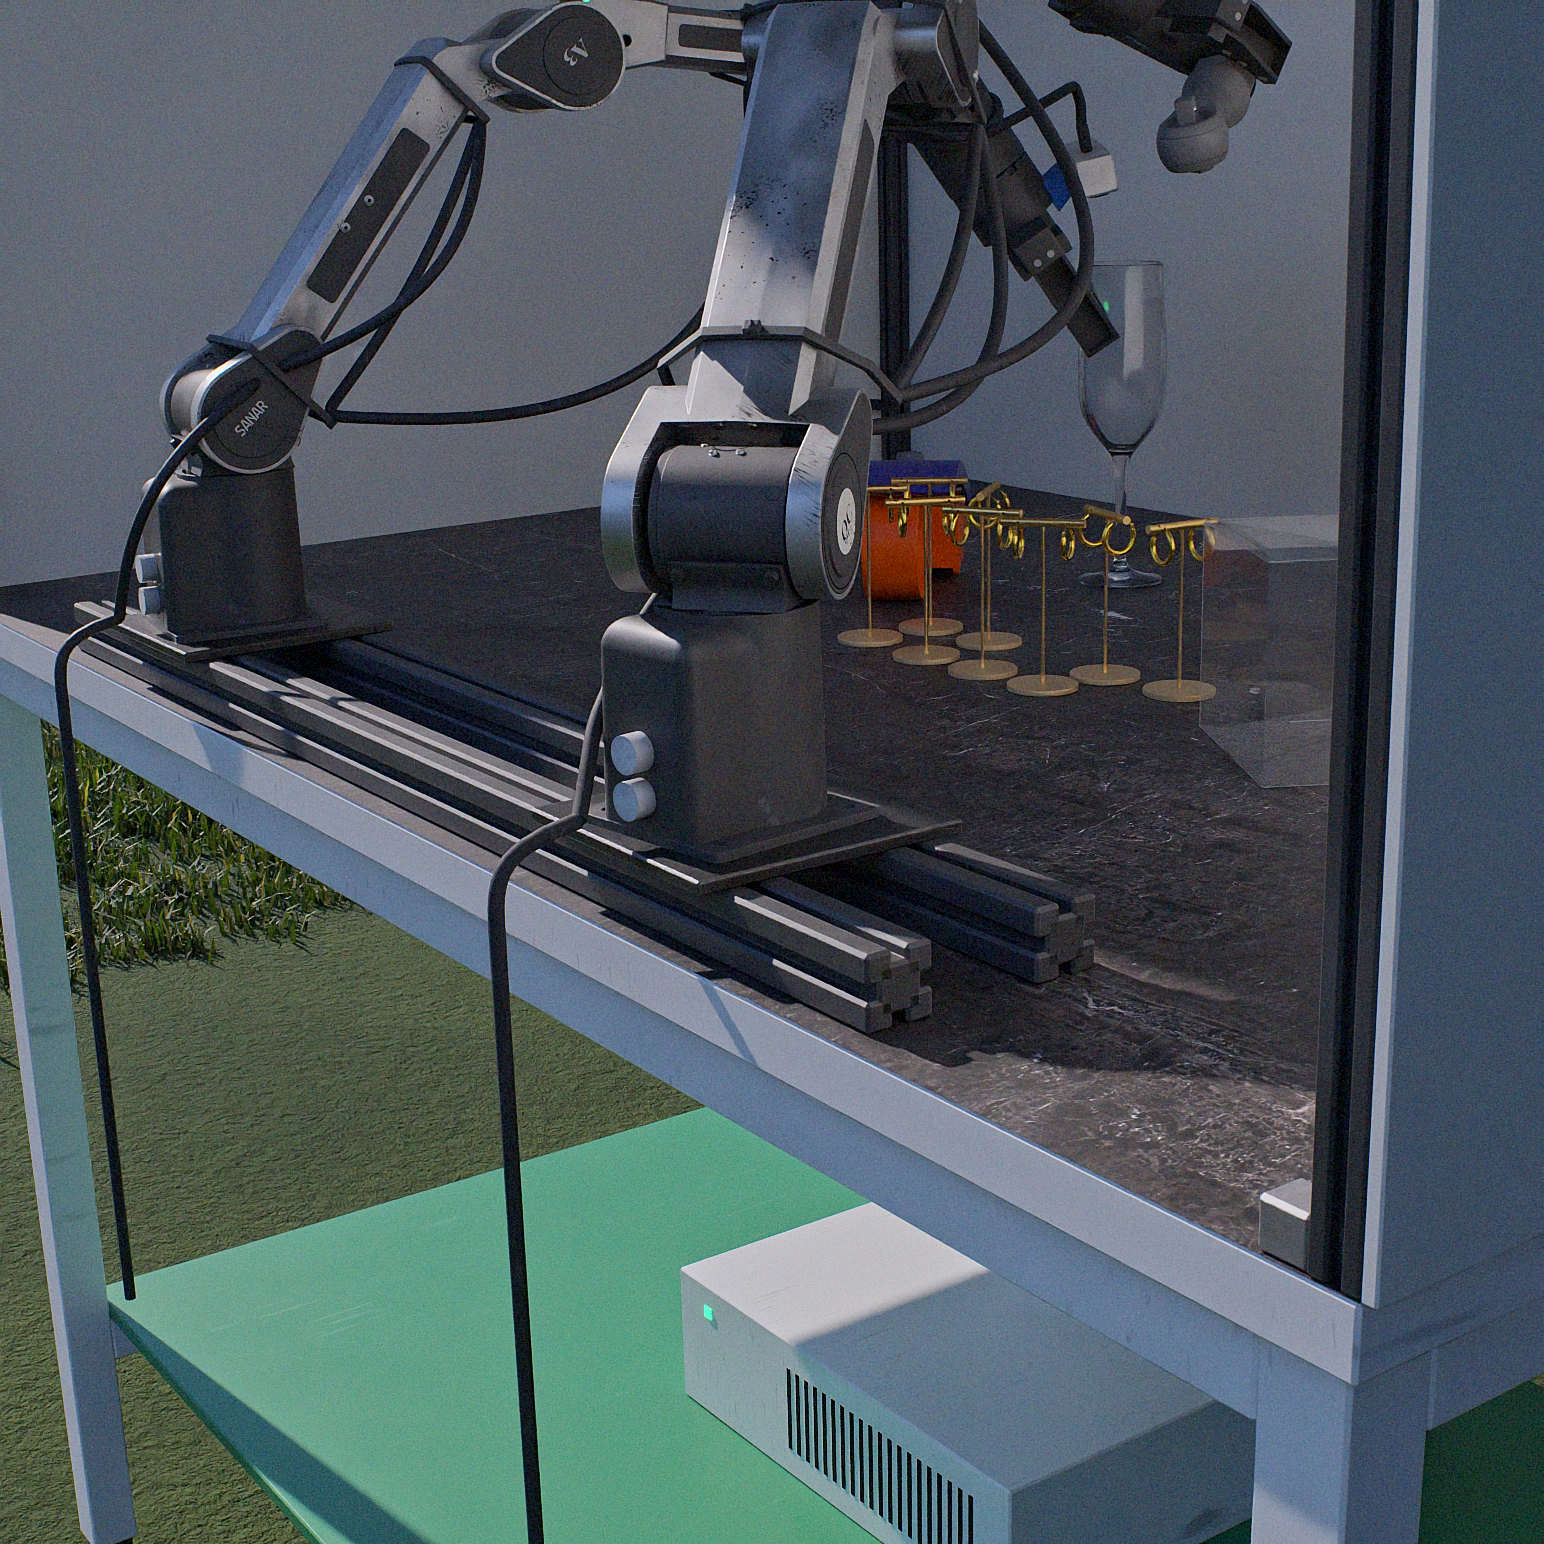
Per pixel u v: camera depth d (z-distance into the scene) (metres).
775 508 0.902
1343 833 0.608
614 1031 0.977
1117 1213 0.710
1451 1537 1.481
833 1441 1.522
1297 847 1.025
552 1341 1.759
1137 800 1.101
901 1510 1.469
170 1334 1.781
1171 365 1.849
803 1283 1.625
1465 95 0.549
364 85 1.788
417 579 1.688
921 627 1.468
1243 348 1.783
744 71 1.434
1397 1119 0.615
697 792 0.912
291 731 1.220
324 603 1.424
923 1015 0.840
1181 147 1.277
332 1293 1.839
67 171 1.672
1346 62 1.651
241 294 1.767
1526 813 0.619
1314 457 1.743
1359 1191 0.625
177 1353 1.752
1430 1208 0.631
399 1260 1.891
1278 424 1.767
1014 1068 0.796
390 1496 1.561
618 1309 1.804
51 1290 1.824
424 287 1.300
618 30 1.361
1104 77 1.853
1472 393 0.572
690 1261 1.878
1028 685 1.313
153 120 1.700
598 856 0.966
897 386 0.964
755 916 0.874
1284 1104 0.761
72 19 1.651
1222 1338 0.696
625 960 0.937
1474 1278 0.661
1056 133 1.110
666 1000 0.916
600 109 1.909
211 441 1.305
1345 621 0.594
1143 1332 0.726
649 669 0.913
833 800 0.970
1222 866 1.002
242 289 1.767
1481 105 0.553
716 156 1.981
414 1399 1.682
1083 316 1.534
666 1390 1.686
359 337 1.303
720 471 0.913
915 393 0.968
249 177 1.751
